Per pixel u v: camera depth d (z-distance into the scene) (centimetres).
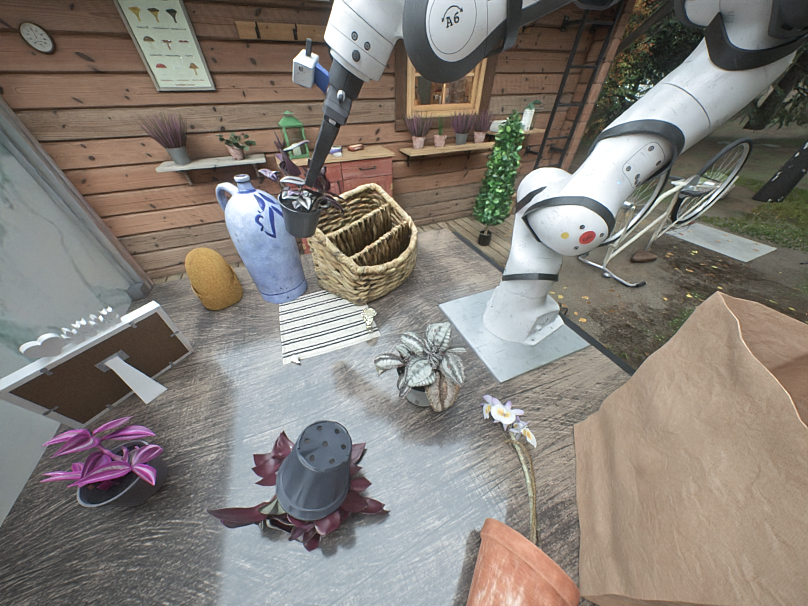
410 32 27.4
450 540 38.9
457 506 42.0
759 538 18.1
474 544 38.6
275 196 231.7
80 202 67.2
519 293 59.1
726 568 19.6
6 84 143.8
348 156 205.7
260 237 65.0
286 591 35.1
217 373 61.3
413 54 28.9
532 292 57.7
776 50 30.1
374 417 53.1
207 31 160.0
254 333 70.9
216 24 159.7
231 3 159.2
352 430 51.2
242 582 35.8
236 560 37.4
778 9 27.6
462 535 39.3
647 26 234.9
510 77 248.9
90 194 184.0
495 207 242.1
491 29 26.8
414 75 218.9
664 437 28.8
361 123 223.8
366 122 224.4
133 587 35.5
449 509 41.7
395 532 39.6
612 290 215.9
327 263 73.6
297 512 31.8
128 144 176.0
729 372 23.8
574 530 39.7
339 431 36.2
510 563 29.8
